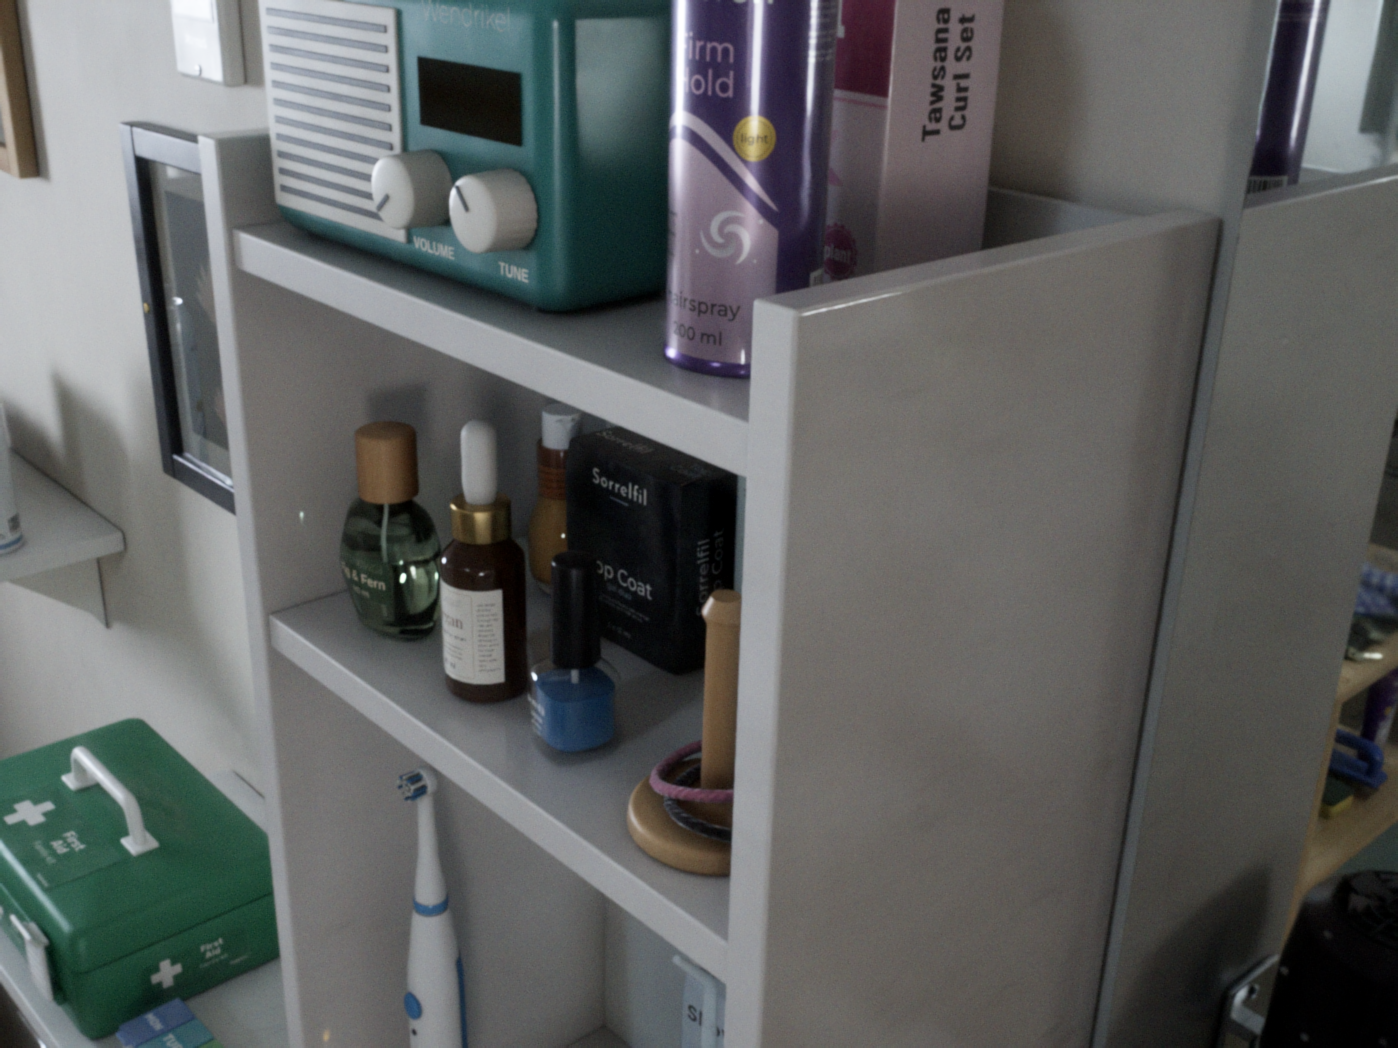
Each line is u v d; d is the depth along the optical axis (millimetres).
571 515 654
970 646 480
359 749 731
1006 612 488
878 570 435
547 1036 890
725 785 519
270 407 642
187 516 1239
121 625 1425
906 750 474
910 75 495
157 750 1164
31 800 1097
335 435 668
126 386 1269
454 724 590
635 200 494
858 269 521
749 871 450
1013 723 513
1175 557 552
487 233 471
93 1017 986
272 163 610
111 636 1454
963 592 468
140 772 1135
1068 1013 614
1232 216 503
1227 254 508
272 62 565
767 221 426
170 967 1012
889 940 502
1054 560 498
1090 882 590
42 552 1312
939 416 432
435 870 717
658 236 506
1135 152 524
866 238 515
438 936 726
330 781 725
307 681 698
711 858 501
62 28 1184
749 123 415
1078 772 555
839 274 529
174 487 1245
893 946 505
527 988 865
